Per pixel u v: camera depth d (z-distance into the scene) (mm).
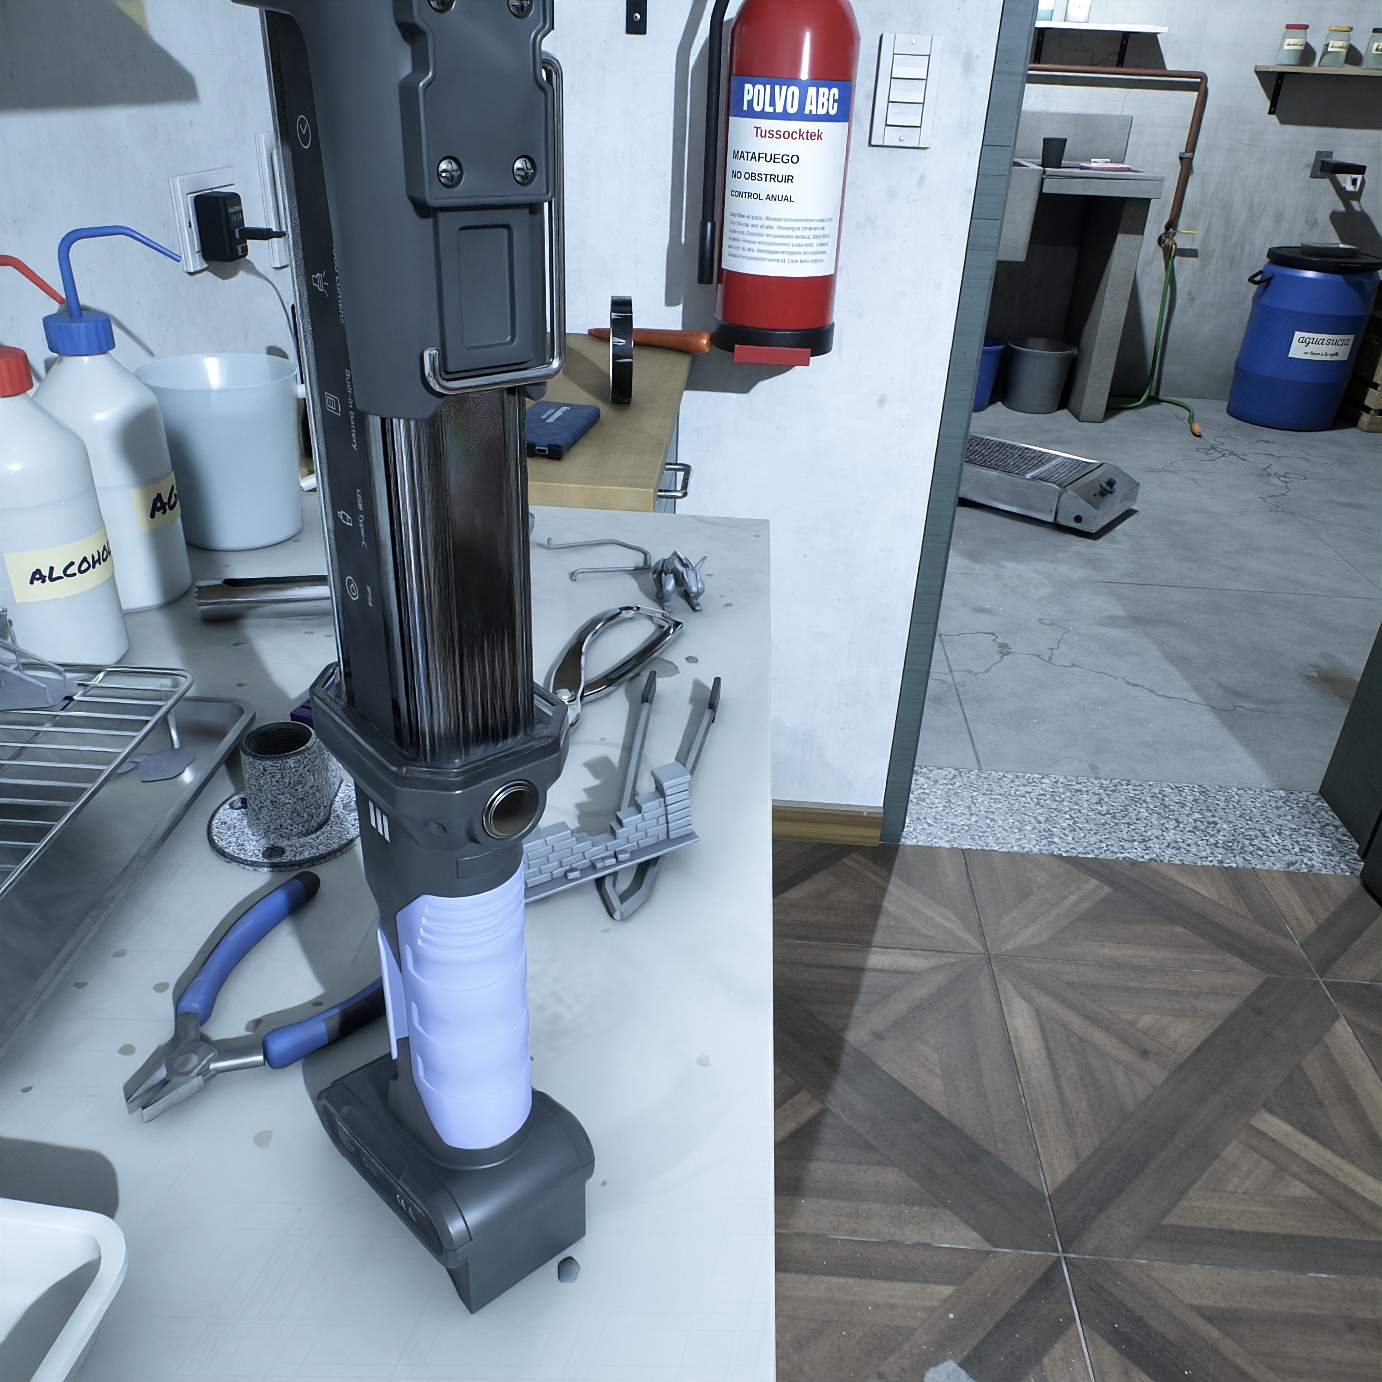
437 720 246
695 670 681
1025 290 4522
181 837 517
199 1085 387
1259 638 2659
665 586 739
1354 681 2484
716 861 519
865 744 1801
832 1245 1238
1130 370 4647
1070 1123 1396
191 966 446
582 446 1065
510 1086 313
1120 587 2893
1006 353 4643
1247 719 2314
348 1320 324
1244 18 4042
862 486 1599
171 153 912
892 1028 1523
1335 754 2032
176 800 539
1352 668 2540
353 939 463
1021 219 3908
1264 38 4067
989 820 1959
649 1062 413
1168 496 3552
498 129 191
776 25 1195
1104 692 2390
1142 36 4086
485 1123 314
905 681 1743
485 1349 319
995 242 1436
